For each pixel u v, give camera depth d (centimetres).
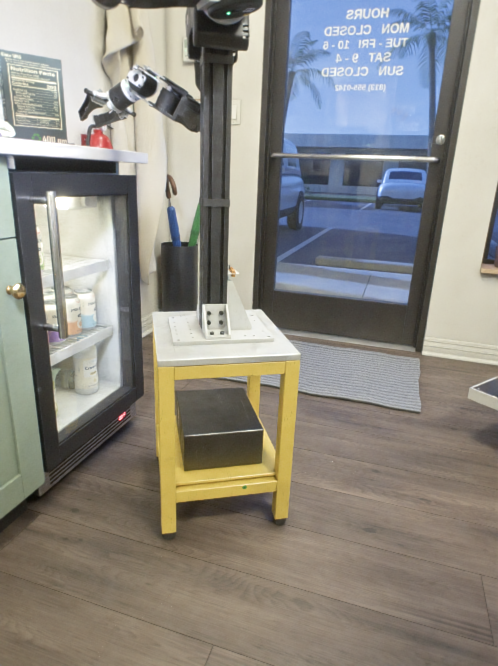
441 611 97.8
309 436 161.8
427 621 95.4
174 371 100.0
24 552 108.4
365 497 131.9
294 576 104.9
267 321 127.4
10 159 156.0
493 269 220.6
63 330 108.1
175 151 254.3
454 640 91.7
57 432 119.9
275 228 256.8
